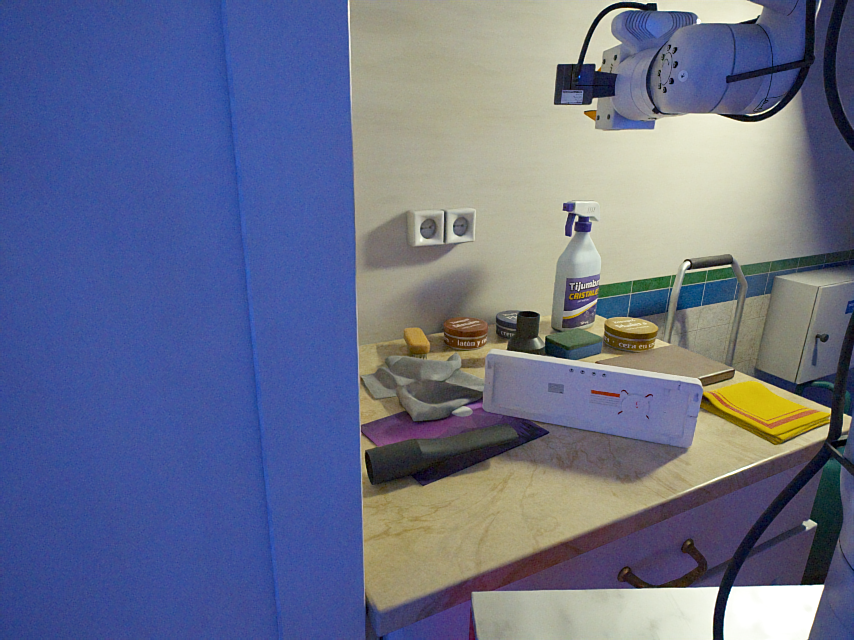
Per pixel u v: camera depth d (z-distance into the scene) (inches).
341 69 13.58
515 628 17.50
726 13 49.82
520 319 38.53
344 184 14.45
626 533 23.87
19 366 12.58
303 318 15.01
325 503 17.08
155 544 15.29
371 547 21.52
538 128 44.33
